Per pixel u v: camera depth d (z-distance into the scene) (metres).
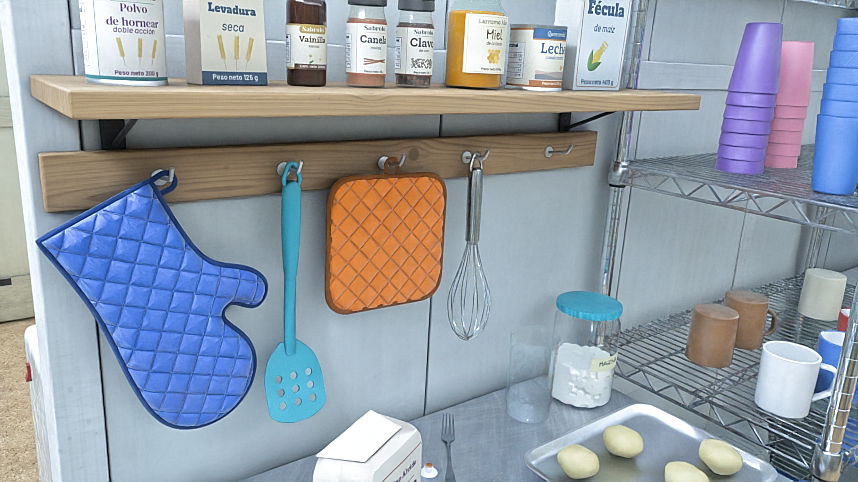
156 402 0.751
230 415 0.876
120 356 0.723
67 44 0.662
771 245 1.691
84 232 0.665
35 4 0.639
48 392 0.755
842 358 0.922
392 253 0.907
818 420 1.847
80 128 0.692
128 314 0.708
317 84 0.698
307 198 0.867
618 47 0.967
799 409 1.036
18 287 3.403
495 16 0.794
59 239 0.655
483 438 1.014
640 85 1.217
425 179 0.915
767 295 1.699
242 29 0.648
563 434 1.004
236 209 0.812
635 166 1.167
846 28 0.926
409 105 0.681
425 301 1.034
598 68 0.952
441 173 0.963
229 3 0.633
